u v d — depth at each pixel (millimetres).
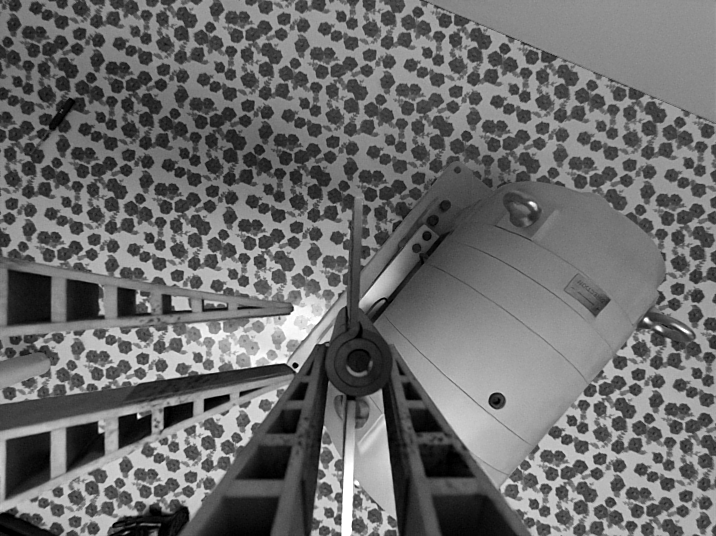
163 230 464
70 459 88
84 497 473
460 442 68
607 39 396
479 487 58
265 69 457
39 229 467
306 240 460
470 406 217
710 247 450
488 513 56
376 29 453
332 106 456
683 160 448
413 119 454
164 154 462
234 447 468
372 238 458
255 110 458
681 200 449
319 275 461
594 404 457
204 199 462
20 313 86
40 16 462
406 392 92
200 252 463
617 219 221
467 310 232
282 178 459
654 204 450
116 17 460
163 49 459
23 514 476
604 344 223
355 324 87
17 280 85
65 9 461
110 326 92
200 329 466
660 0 334
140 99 461
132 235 465
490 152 453
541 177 452
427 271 284
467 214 332
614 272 218
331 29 454
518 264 227
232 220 462
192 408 109
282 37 456
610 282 219
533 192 253
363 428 238
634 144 449
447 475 71
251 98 458
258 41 456
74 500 474
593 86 449
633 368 455
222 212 462
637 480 457
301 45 455
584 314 214
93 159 464
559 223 229
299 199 459
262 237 461
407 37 452
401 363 101
